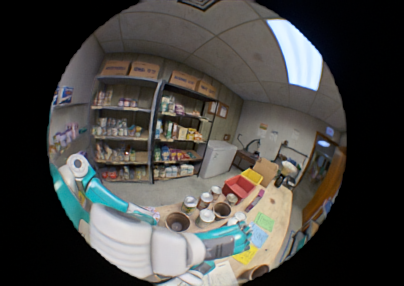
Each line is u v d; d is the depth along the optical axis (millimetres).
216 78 1748
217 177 2147
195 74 1562
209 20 244
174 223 297
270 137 1941
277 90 1081
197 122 2049
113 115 1040
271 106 1855
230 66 1090
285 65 402
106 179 861
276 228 196
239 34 348
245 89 1806
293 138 1331
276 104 1697
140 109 943
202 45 710
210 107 2036
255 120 2356
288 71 456
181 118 1796
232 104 2423
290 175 1285
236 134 2977
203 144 2012
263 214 360
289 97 989
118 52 529
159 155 1356
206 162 1862
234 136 3033
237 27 254
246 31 263
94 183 89
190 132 1503
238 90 2045
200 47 761
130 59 774
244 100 2651
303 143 1057
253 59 679
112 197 110
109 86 787
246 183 637
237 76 1348
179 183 1661
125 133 953
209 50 803
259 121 2240
